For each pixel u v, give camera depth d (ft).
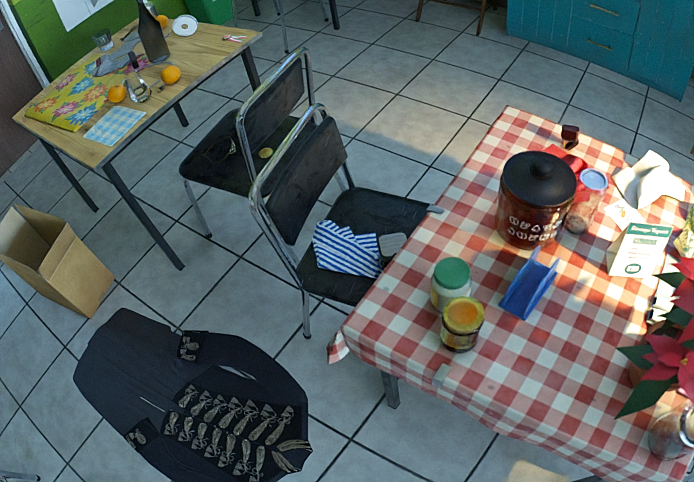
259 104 4.494
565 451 2.766
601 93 7.803
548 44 8.668
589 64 8.337
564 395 2.734
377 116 7.909
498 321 3.090
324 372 5.566
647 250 2.906
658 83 7.550
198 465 4.999
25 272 5.555
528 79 8.150
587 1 7.161
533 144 3.934
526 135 4.002
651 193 3.349
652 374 1.998
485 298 3.196
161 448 5.083
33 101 5.606
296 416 5.246
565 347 2.914
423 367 2.982
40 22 7.366
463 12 9.748
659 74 7.375
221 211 7.130
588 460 2.666
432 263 3.398
